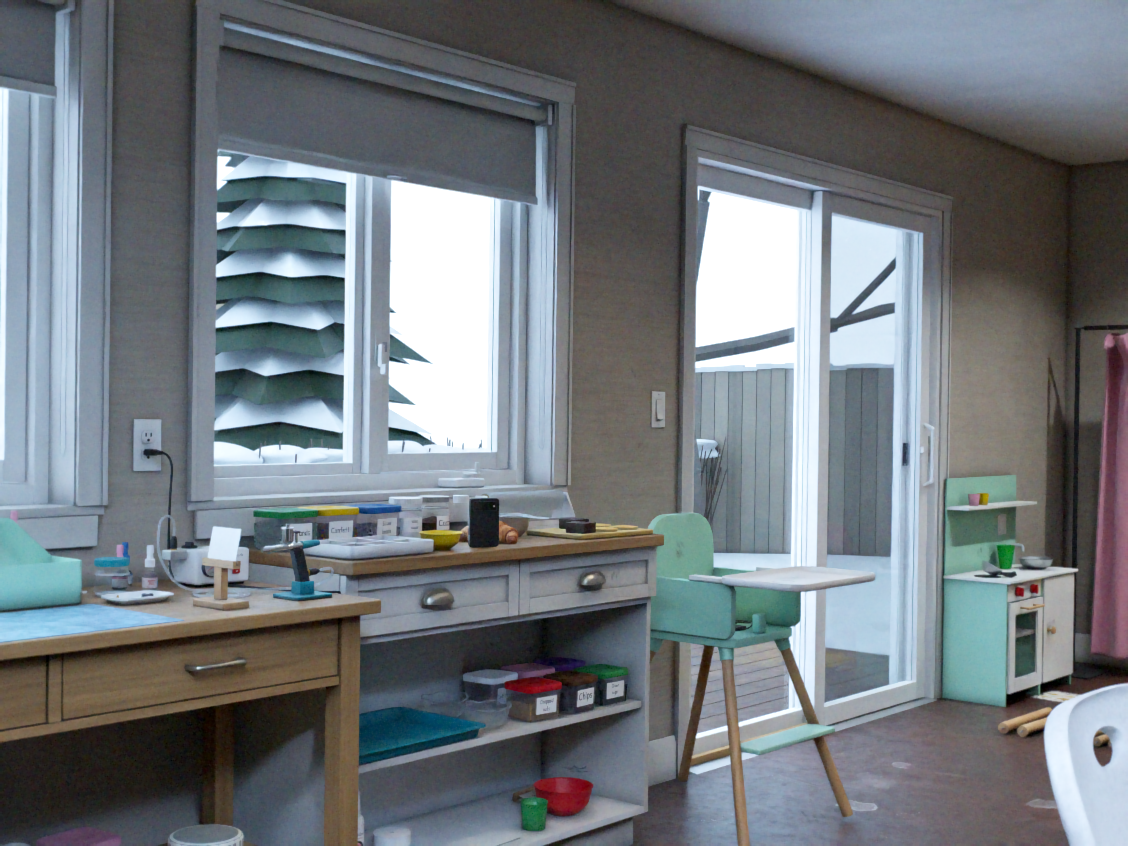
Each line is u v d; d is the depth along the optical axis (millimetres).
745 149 4925
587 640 4042
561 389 4223
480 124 4041
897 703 5890
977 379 6348
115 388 3128
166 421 3226
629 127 4464
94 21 3062
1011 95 5566
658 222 4583
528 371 4268
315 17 3510
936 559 6078
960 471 6235
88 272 3062
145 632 2507
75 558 3062
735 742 3900
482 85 3979
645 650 3907
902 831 4112
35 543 2835
